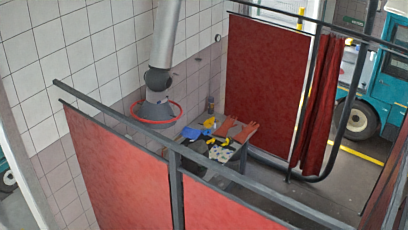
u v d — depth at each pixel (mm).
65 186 2440
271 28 3239
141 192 2024
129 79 2643
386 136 4247
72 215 2604
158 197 1925
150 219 2139
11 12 1636
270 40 3310
